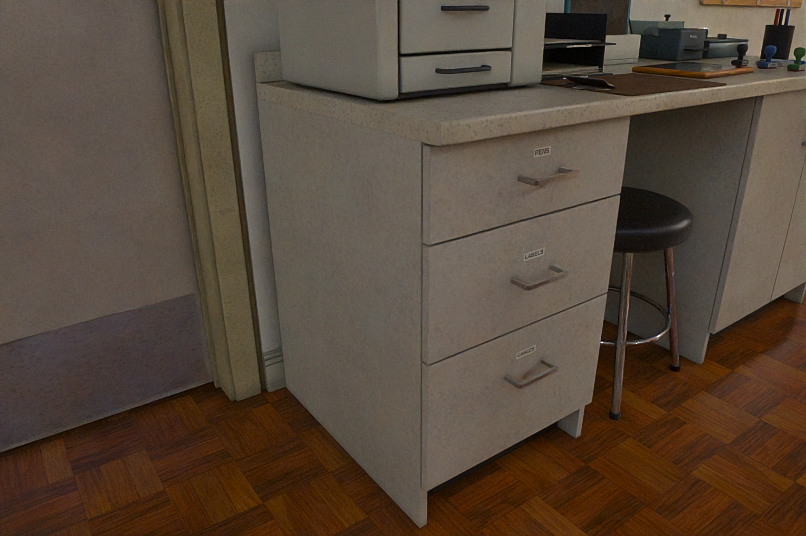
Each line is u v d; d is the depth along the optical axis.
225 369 1.488
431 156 0.848
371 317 1.097
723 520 1.141
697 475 1.256
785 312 1.916
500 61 1.068
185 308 1.471
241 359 1.485
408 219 0.923
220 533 1.133
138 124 1.275
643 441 1.361
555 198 1.032
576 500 1.201
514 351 1.104
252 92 1.290
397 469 1.159
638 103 1.038
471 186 0.910
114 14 1.180
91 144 1.234
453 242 0.926
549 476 1.265
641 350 1.721
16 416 1.316
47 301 1.281
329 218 1.139
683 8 2.058
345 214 1.084
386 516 1.171
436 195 0.876
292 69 1.173
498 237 0.981
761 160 1.438
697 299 1.608
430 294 0.933
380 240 1.006
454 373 1.026
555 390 1.226
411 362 1.019
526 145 0.950
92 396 1.404
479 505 1.195
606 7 1.533
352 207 1.057
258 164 1.352
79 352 1.354
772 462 1.284
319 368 1.357
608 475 1.264
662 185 1.613
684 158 1.542
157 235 1.375
